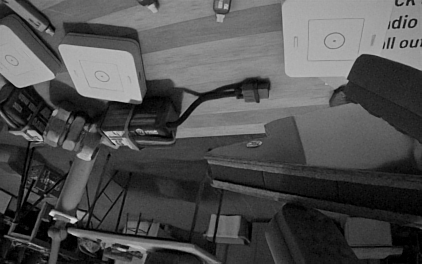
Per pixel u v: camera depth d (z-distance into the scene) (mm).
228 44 206
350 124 92
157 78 248
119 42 209
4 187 4294
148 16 194
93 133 286
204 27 196
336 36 167
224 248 3526
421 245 3097
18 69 238
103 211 4227
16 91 269
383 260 4742
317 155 73
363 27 158
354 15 153
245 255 3394
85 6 192
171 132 263
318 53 181
